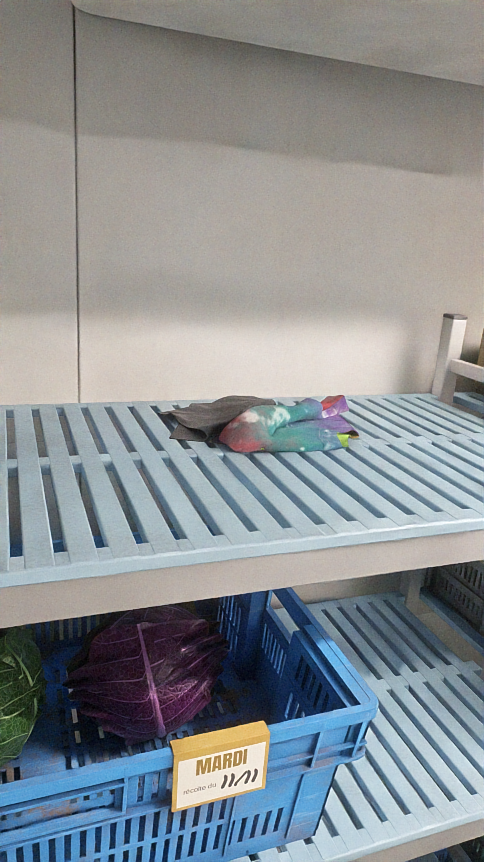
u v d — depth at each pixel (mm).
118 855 553
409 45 645
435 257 992
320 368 982
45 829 505
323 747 590
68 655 866
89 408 791
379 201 930
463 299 1034
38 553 439
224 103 814
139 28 755
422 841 670
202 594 477
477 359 1082
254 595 818
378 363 1015
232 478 597
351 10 558
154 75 776
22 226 777
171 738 738
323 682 637
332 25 600
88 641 712
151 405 828
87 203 794
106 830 535
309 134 864
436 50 655
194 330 893
